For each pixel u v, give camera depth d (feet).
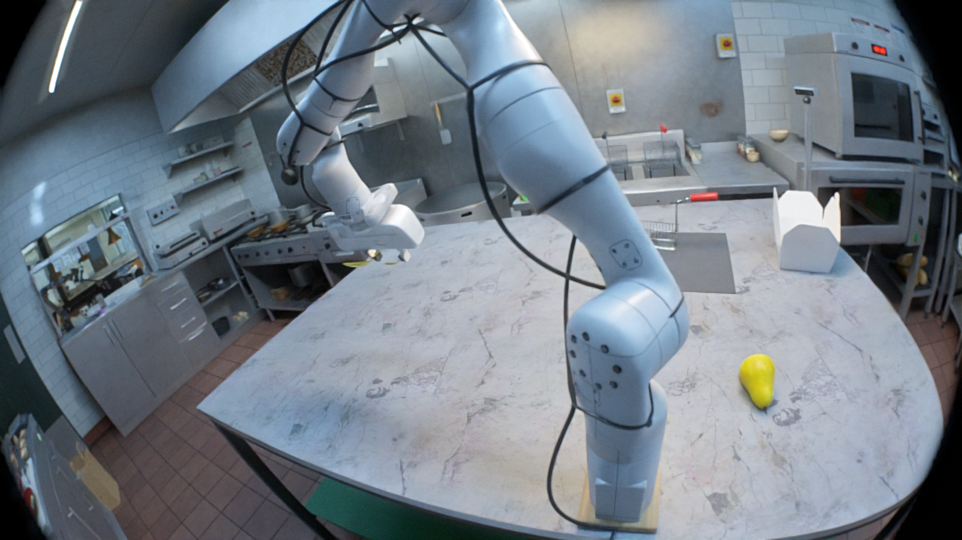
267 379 3.065
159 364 7.755
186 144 9.932
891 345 1.405
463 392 2.413
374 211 1.931
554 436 1.902
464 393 2.402
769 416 1.514
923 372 1.057
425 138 8.514
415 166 8.987
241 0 4.997
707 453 1.492
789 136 5.062
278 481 3.421
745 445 1.437
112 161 7.607
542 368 2.435
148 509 4.498
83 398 6.458
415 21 6.834
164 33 5.977
